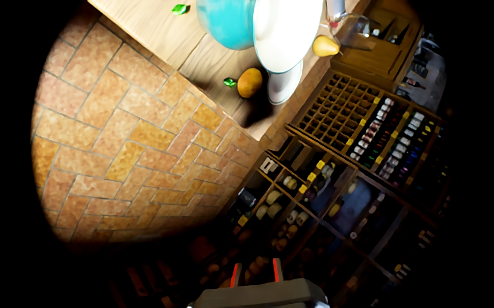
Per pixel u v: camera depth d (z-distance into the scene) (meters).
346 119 2.264
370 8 2.449
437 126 1.758
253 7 0.205
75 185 0.998
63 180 0.931
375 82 2.223
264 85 0.513
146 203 1.488
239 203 2.453
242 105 0.523
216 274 1.929
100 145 1.008
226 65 0.415
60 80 0.721
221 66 0.408
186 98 1.265
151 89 1.066
